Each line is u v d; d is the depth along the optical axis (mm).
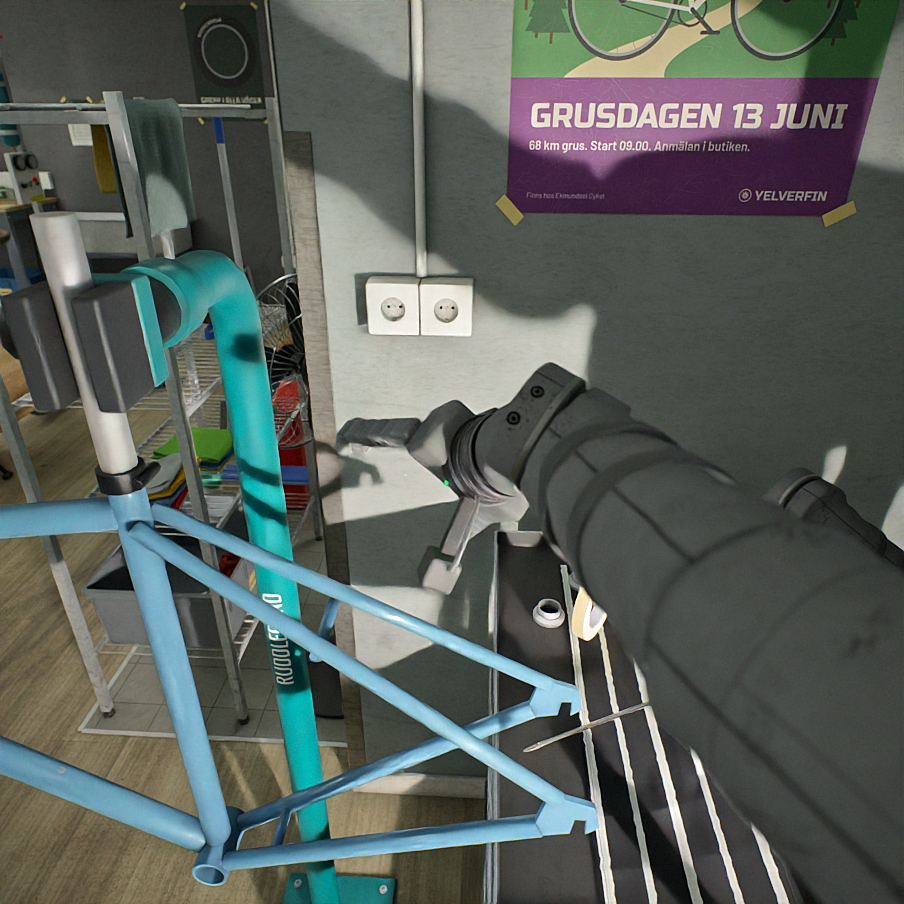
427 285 1012
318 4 893
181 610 1719
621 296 1052
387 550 1315
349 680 1489
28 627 2176
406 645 1431
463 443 466
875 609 156
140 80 4651
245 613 1891
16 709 1881
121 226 4762
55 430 3492
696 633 178
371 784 1640
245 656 2059
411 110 946
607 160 960
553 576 1064
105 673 2001
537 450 340
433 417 499
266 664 2030
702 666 175
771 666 158
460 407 491
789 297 1037
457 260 1041
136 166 1181
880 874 131
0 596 2313
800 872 154
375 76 929
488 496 474
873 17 862
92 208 5085
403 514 1272
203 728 664
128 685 1955
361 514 1278
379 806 1624
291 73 933
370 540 1306
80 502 540
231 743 1783
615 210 991
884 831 131
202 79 4623
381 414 1175
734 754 165
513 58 908
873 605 157
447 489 1240
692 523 208
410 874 1480
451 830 626
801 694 151
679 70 902
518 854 668
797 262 1011
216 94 4662
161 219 1386
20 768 695
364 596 621
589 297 1056
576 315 1070
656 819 700
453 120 949
